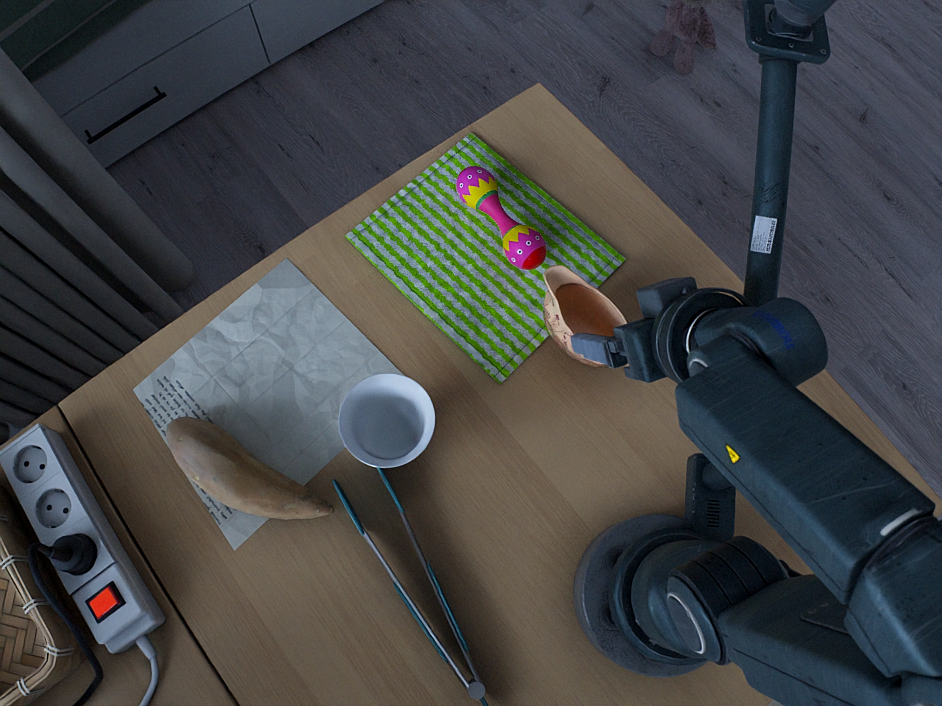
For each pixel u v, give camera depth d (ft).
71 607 2.013
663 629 1.539
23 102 2.779
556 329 2.141
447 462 2.191
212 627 2.006
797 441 0.921
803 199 5.386
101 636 1.862
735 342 1.101
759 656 1.090
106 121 4.997
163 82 5.083
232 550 2.087
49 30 3.931
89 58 4.452
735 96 5.738
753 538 2.113
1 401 4.139
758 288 1.599
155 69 4.930
